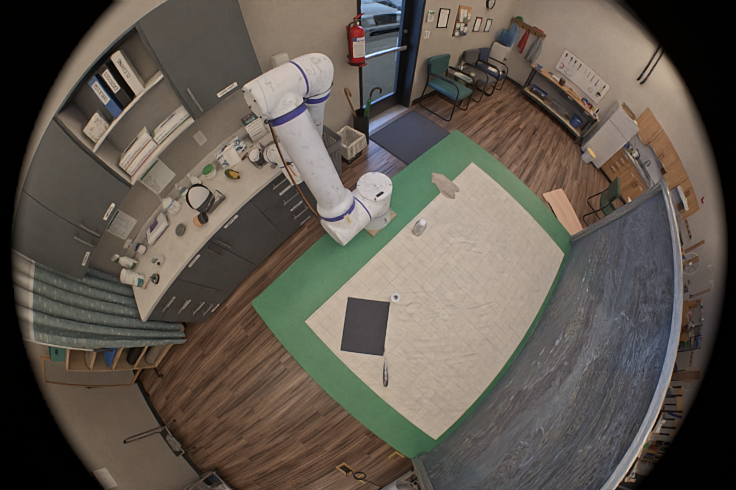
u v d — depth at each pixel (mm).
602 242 787
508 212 1208
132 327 861
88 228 440
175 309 1227
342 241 884
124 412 796
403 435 827
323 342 983
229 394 1569
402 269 1096
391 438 822
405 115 2644
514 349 952
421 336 993
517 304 1031
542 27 1575
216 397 1541
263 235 1638
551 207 1472
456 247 1133
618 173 2171
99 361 679
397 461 1396
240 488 1116
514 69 2988
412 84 2314
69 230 301
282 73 384
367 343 983
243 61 685
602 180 2533
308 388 1645
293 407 1577
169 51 338
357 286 1069
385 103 2533
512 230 1170
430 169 1293
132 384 1200
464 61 2361
